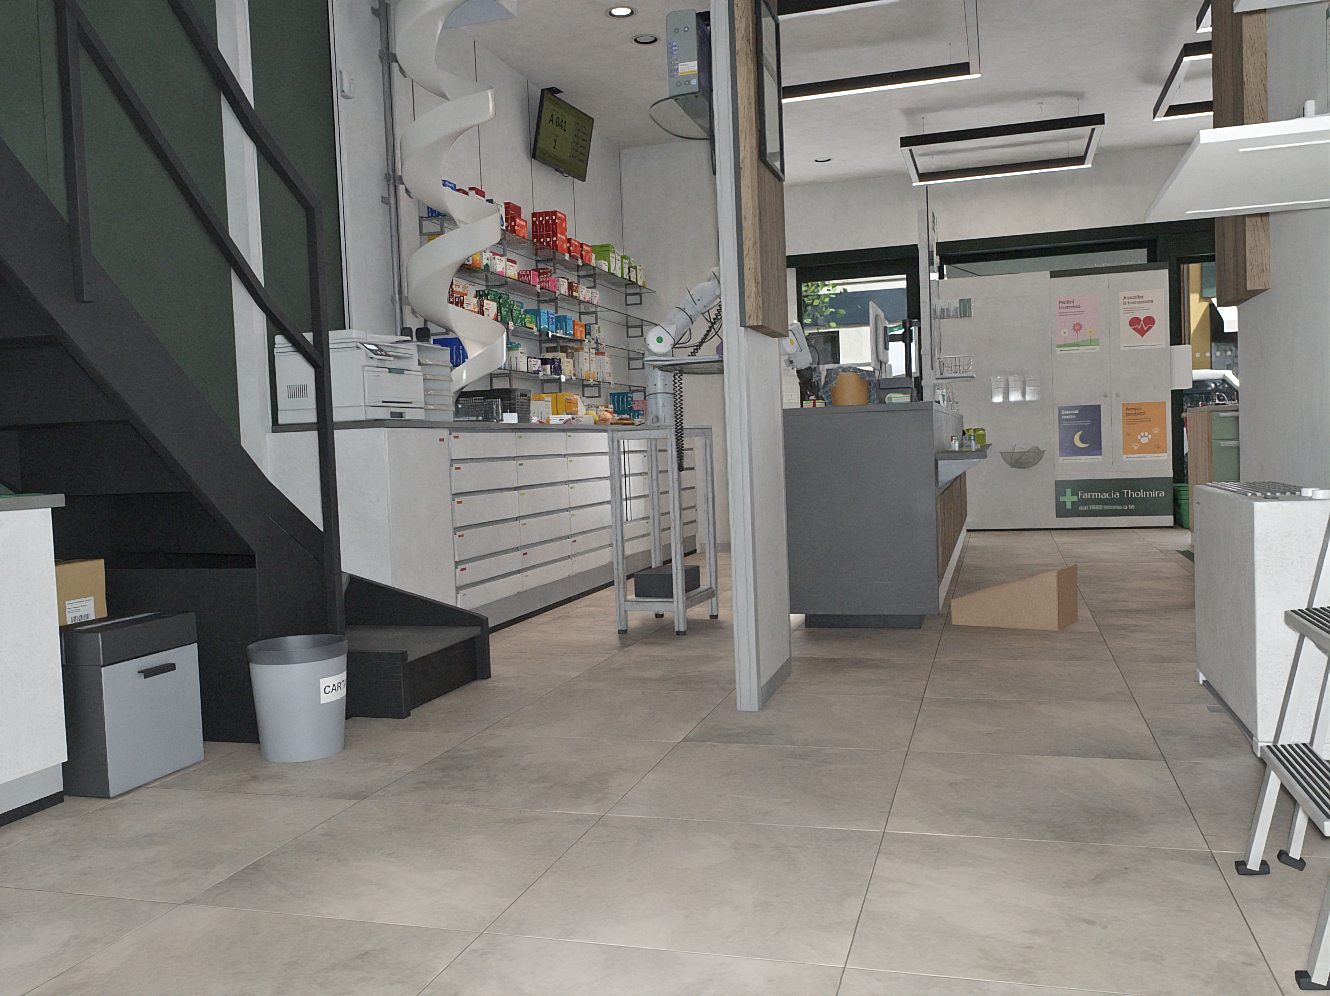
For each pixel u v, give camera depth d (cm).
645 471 706.6
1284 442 273.8
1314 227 243.2
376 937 185.5
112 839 240.0
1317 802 163.0
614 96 702.6
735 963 171.0
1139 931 176.3
